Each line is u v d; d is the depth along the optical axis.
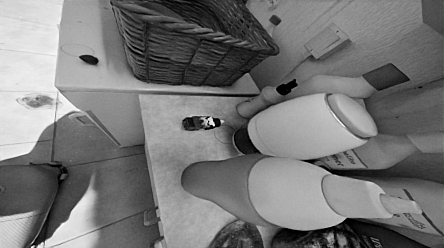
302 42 0.440
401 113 0.296
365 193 0.061
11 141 0.713
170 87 0.352
